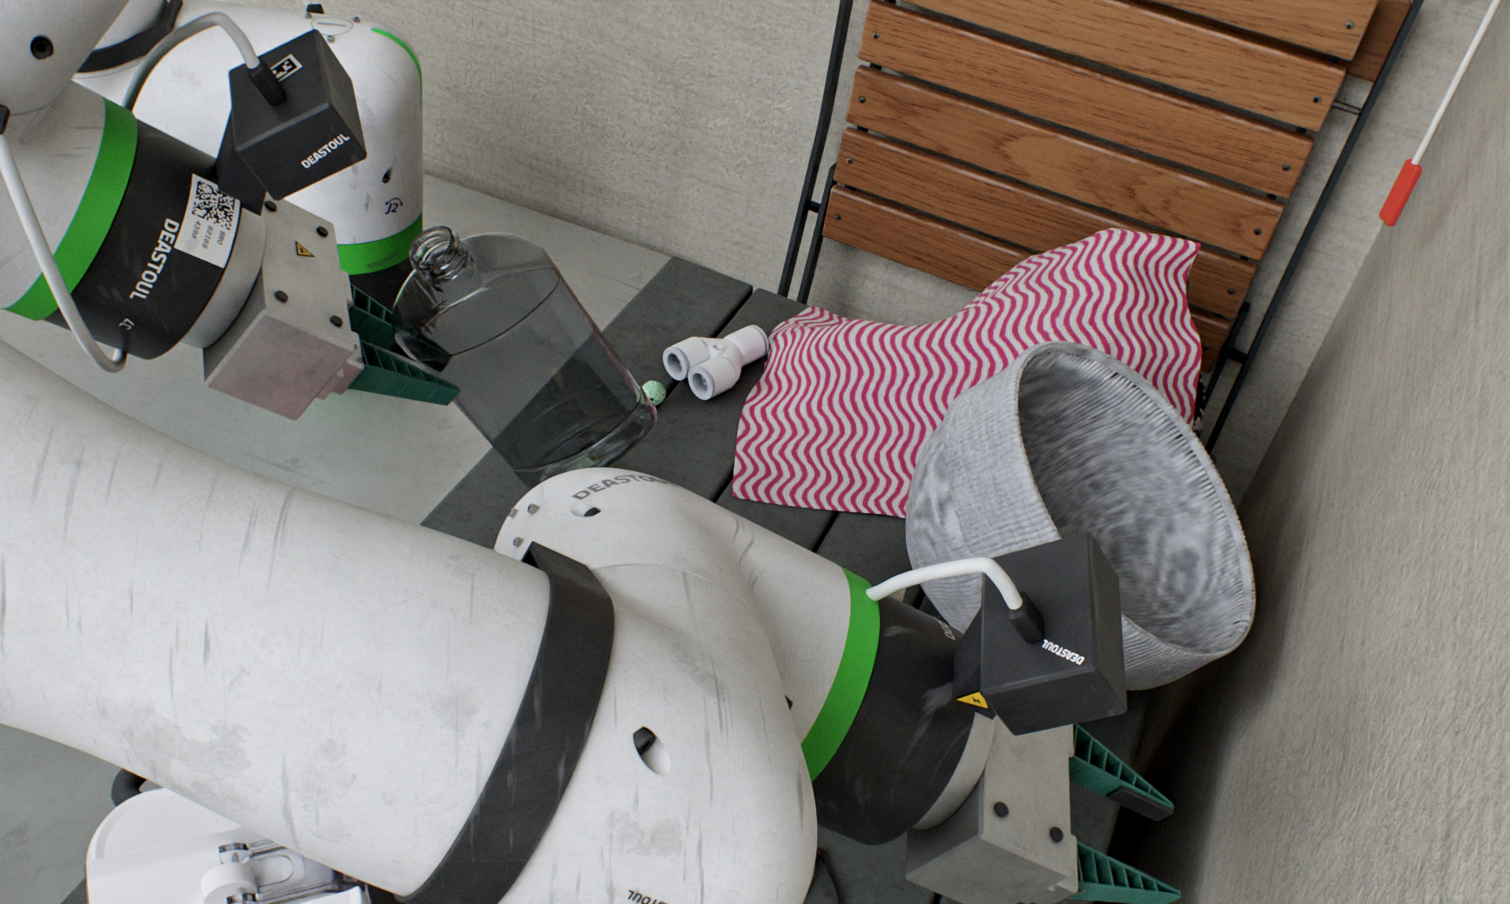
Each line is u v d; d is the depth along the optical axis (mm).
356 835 383
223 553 371
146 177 609
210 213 627
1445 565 581
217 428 1115
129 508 365
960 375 982
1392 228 1082
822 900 743
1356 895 525
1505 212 726
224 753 371
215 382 659
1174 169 1134
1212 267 1165
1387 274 1019
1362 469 830
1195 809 932
